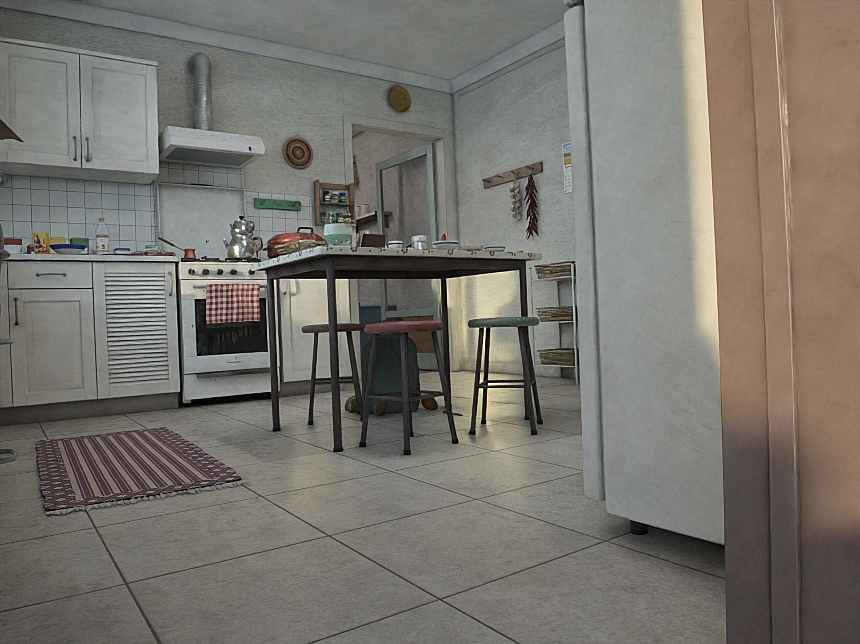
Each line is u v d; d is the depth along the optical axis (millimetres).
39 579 1217
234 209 4525
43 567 1280
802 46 522
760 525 567
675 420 1227
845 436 507
